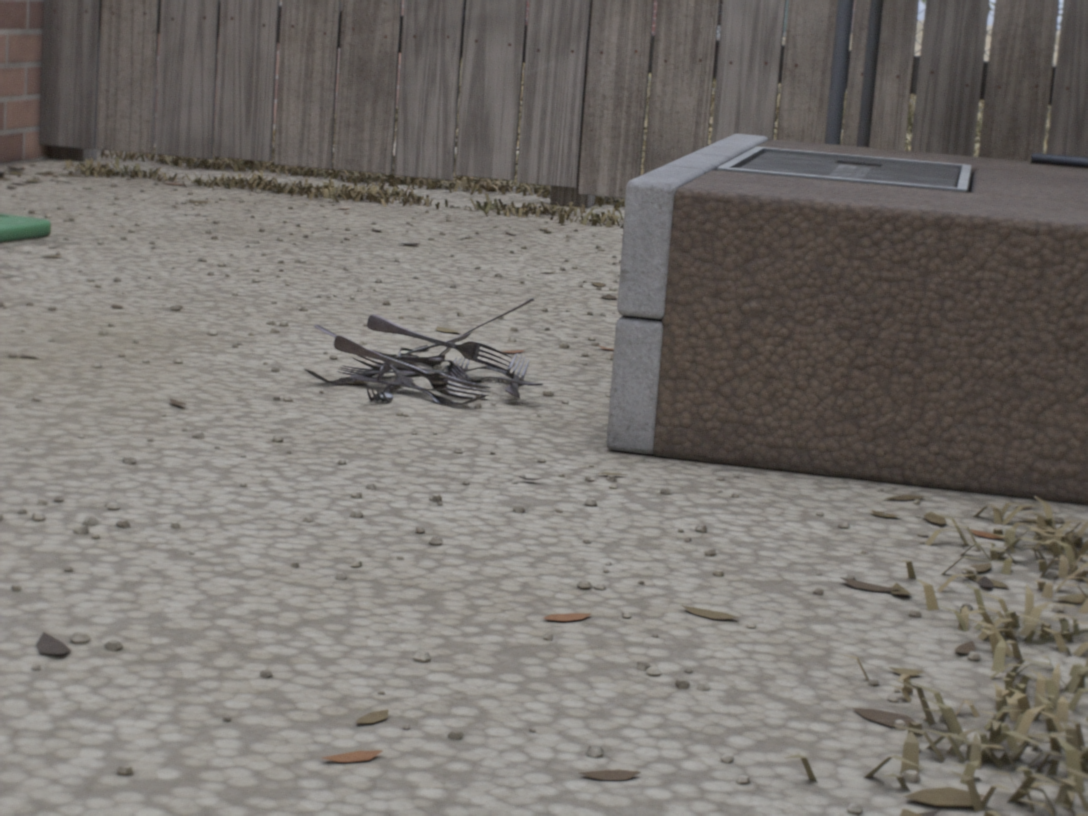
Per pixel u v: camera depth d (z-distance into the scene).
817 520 2.193
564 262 4.091
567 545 2.023
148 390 2.599
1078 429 2.335
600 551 2.010
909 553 2.088
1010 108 4.846
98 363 2.714
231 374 2.738
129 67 5.223
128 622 1.692
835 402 2.380
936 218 2.328
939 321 2.344
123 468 2.196
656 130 5.005
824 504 2.266
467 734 1.497
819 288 2.363
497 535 2.040
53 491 2.082
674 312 2.398
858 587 1.943
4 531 1.927
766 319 2.380
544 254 4.190
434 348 3.040
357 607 1.776
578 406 2.697
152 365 2.759
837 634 1.801
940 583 1.986
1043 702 1.610
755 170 2.659
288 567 1.879
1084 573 2.029
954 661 1.750
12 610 1.700
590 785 1.419
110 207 4.433
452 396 2.685
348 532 2.011
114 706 1.501
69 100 5.266
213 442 2.345
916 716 1.606
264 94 5.169
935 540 2.147
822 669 1.703
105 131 5.260
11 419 2.384
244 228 4.249
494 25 5.034
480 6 5.033
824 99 4.919
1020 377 2.338
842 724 1.576
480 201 5.101
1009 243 2.317
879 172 2.846
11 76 5.111
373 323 2.858
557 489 2.245
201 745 1.439
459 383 2.676
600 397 2.767
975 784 1.473
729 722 1.562
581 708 1.569
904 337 2.354
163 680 1.562
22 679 1.542
